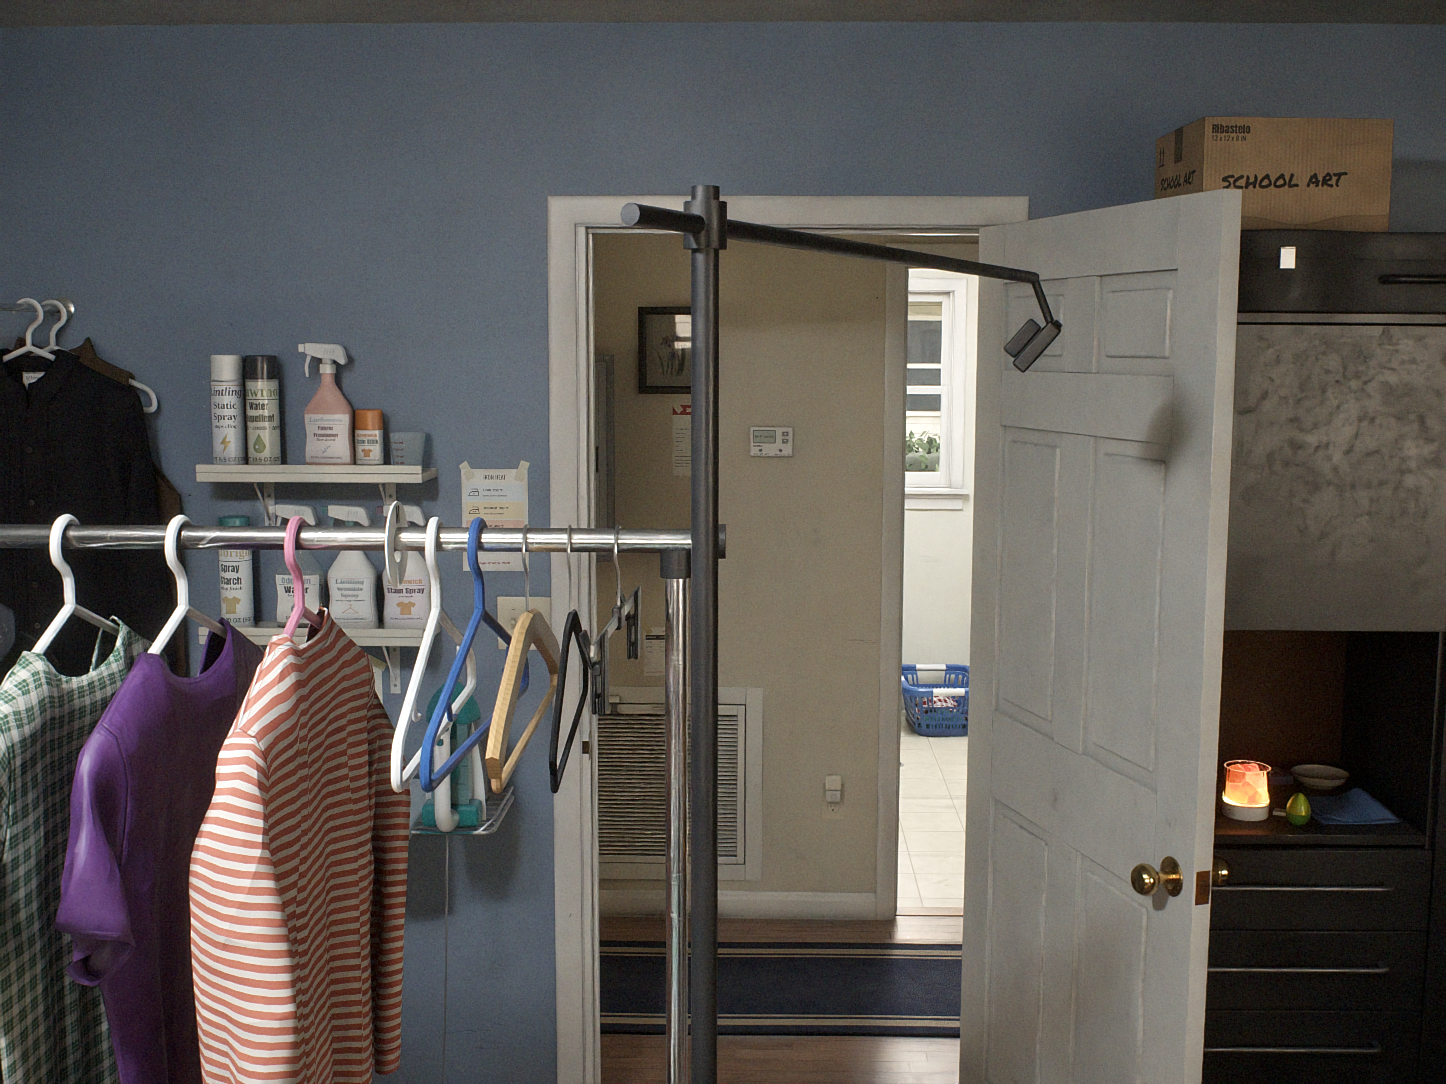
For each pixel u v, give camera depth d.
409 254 3.124
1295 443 2.658
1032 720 2.935
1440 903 2.754
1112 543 2.616
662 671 4.666
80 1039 1.589
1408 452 2.655
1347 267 2.661
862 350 4.531
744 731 4.676
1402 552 2.677
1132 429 2.535
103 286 3.148
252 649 1.739
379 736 1.847
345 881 1.701
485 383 3.152
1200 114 3.048
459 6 2.917
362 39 3.073
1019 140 3.064
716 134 3.078
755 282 4.515
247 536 1.556
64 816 1.548
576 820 3.253
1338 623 2.695
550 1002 3.315
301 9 2.941
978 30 3.039
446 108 3.085
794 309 4.521
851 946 4.505
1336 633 3.151
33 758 1.471
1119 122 3.054
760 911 4.739
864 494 4.584
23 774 1.451
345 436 3.075
